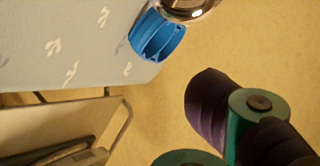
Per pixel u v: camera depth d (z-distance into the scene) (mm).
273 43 653
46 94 781
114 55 446
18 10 285
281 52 648
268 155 96
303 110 630
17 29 294
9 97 809
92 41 391
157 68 579
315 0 638
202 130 120
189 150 77
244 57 667
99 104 535
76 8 342
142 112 716
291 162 92
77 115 499
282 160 93
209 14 336
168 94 703
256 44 662
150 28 431
